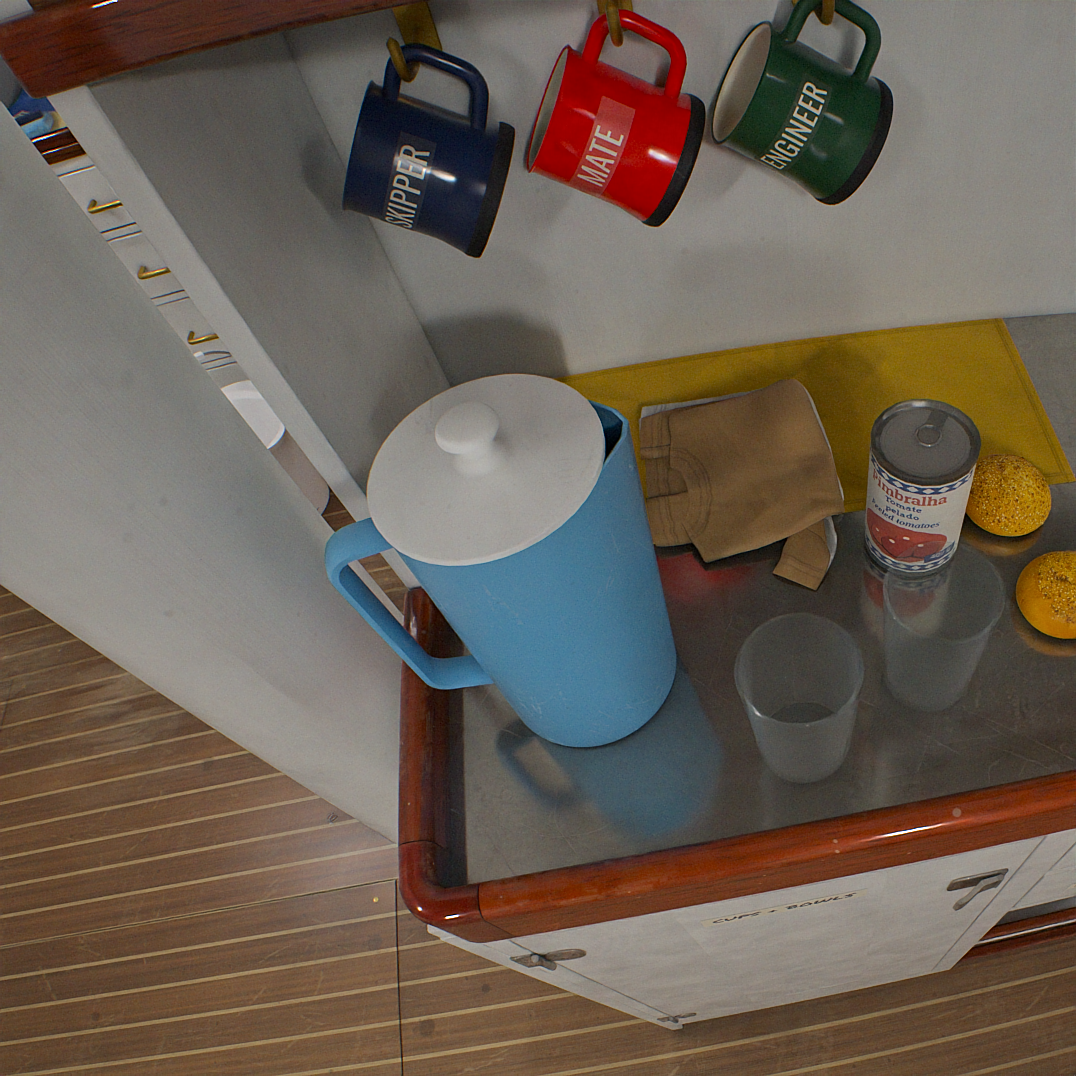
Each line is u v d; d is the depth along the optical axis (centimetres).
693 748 55.6
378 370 51.6
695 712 56.7
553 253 58.6
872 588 61.1
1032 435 67.8
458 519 36.1
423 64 43.7
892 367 70.7
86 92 24.2
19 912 134.8
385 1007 131.9
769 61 43.2
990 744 56.3
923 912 77.3
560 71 45.8
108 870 139.2
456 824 53.0
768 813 53.9
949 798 51.1
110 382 32.3
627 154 45.7
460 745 55.3
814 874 53.2
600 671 47.6
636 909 52.3
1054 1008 135.3
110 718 152.3
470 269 58.0
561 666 45.3
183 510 38.5
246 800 146.1
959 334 72.8
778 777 54.9
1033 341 72.8
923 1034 133.2
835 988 121.3
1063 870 73.5
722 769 55.1
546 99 47.3
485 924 48.7
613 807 53.8
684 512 62.2
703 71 48.7
